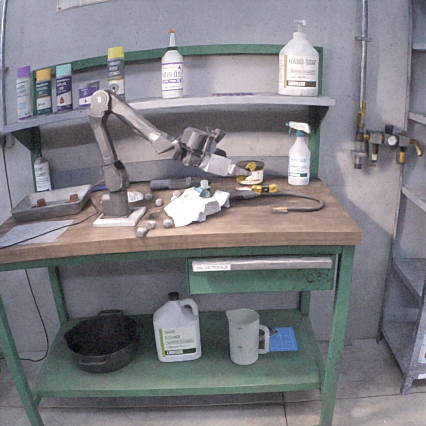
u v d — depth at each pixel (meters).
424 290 1.786
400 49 1.602
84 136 1.716
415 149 1.868
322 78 1.677
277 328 2.134
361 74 1.626
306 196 1.611
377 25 1.535
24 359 2.242
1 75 1.448
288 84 1.482
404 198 2.004
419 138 1.838
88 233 1.337
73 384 1.769
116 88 1.406
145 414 1.954
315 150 1.815
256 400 2.051
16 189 1.798
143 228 1.355
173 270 2.128
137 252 1.354
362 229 2.093
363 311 2.351
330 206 1.547
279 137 1.819
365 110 1.699
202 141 1.279
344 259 1.429
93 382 1.785
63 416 1.912
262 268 1.390
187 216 1.383
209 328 2.132
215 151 1.340
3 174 1.744
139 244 1.307
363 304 2.327
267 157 1.848
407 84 1.684
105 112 1.246
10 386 2.059
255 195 1.591
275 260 1.391
